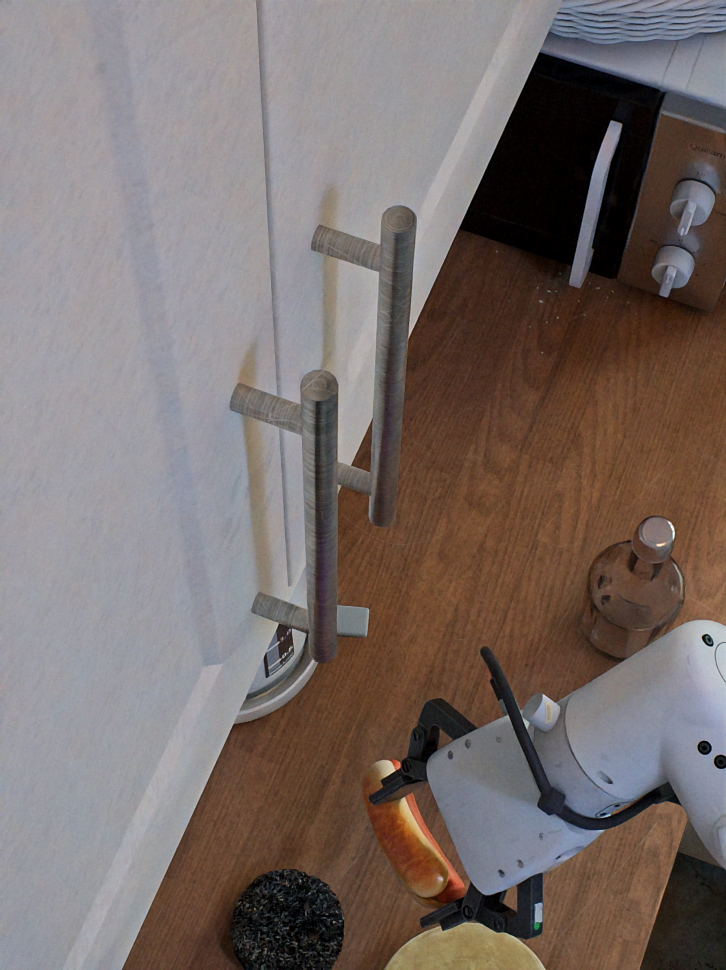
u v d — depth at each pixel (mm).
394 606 1378
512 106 1064
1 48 354
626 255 1483
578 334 1511
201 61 461
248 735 1321
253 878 1265
